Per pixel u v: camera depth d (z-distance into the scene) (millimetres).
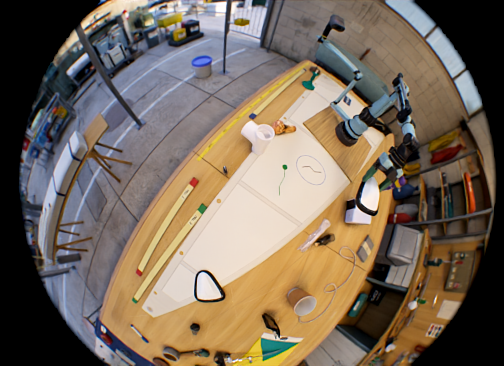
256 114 658
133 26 1324
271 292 474
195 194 522
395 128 1884
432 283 437
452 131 720
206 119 1490
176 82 1567
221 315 409
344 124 686
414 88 1009
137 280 370
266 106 691
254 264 496
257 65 1928
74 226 757
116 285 323
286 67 2060
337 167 679
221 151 584
